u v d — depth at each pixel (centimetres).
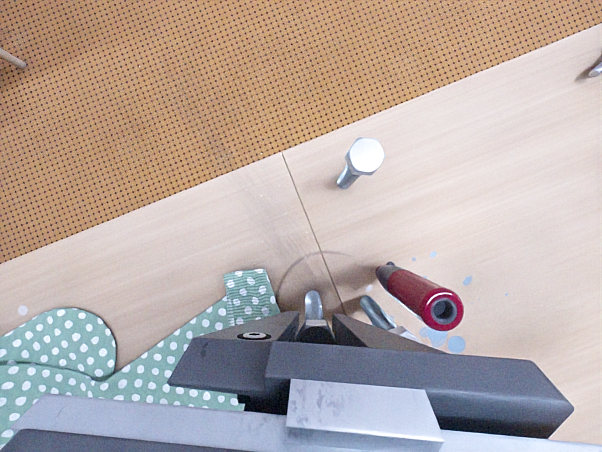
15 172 111.4
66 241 19.1
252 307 17.8
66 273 19.0
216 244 18.8
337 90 108.9
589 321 18.1
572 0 107.4
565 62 18.5
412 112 18.7
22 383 18.2
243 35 110.3
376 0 109.3
